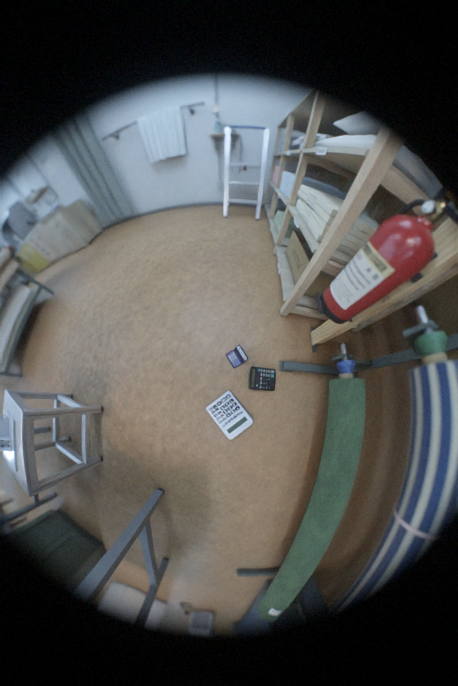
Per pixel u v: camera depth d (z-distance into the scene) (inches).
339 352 26.51
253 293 31.44
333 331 19.81
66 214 27.11
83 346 29.49
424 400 3.13
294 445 21.59
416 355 7.26
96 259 43.74
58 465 18.30
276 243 32.14
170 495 18.96
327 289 13.90
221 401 24.26
